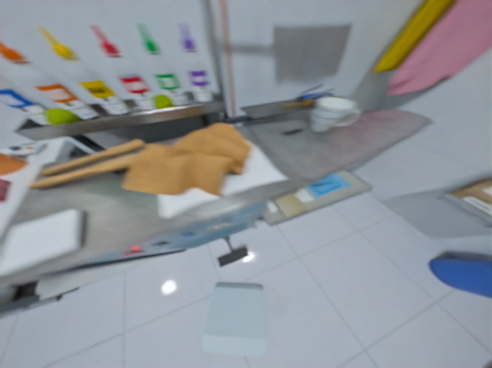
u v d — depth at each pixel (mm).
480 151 673
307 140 384
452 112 692
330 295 820
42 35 284
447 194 676
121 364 665
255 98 575
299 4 369
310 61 514
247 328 593
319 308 784
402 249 976
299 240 1023
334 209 1183
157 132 565
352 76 640
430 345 692
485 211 601
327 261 934
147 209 251
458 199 652
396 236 1033
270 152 352
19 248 200
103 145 538
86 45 314
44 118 325
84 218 241
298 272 896
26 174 364
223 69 444
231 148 281
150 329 739
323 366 655
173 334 727
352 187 763
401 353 677
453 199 666
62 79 348
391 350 683
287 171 309
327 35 456
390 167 1034
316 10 391
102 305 804
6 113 369
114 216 243
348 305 791
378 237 1030
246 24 370
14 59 245
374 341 703
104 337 723
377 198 1231
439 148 783
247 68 465
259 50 431
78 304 808
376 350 684
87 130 342
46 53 305
